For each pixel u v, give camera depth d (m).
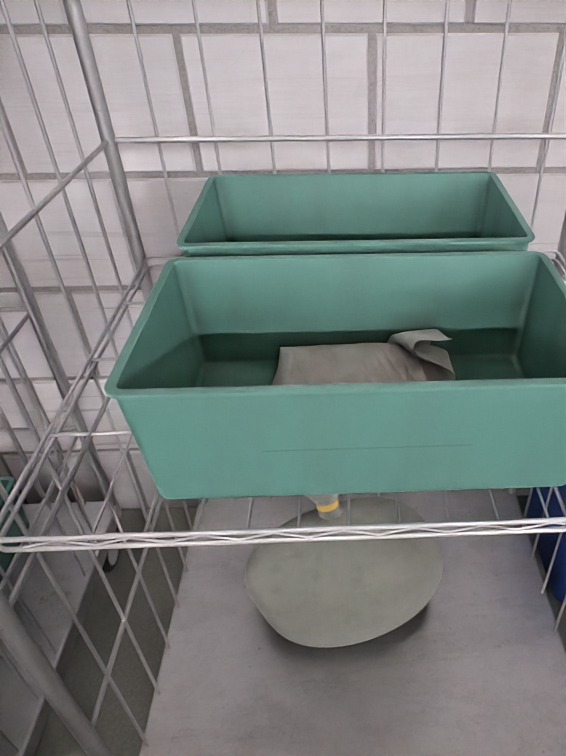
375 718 1.079
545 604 1.260
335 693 1.114
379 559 1.114
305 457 0.574
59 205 1.126
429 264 0.723
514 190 1.150
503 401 0.537
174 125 1.048
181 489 0.597
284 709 1.091
